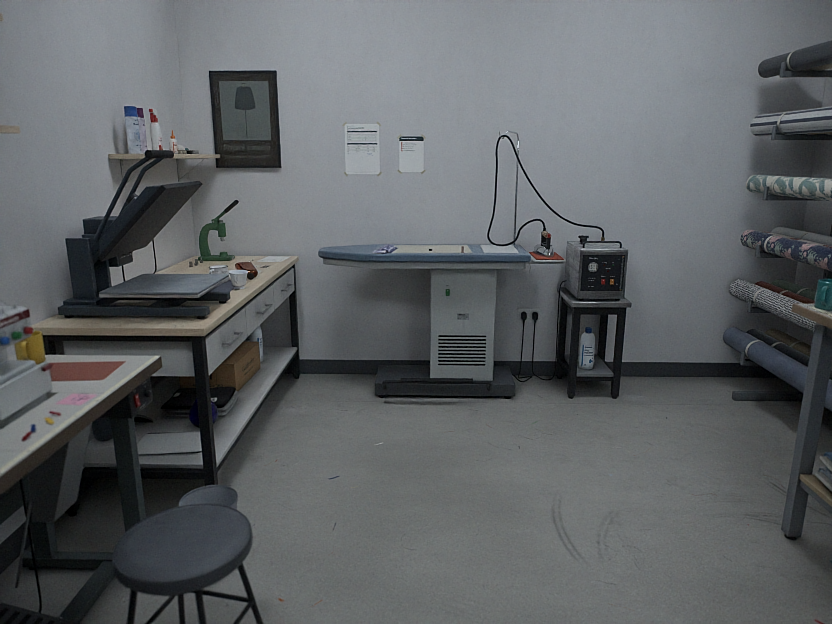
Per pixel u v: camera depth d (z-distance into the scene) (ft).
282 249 13.004
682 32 11.775
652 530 7.943
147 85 10.779
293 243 12.966
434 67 12.041
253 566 7.248
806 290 11.457
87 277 8.054
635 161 12.383
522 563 7.300
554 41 11.871
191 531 5.339
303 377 13.435
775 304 10.947
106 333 7.512
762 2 11.613
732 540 7.736
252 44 12.020
